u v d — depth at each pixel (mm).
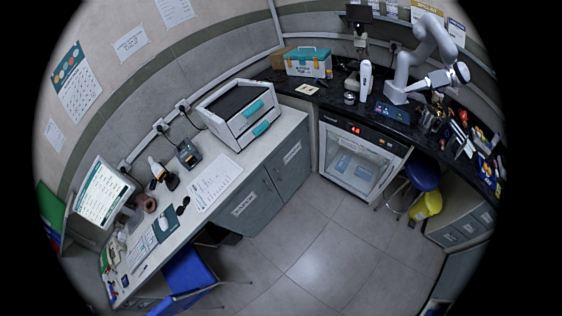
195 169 813
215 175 740
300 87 859
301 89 841
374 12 458
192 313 695
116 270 403
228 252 1123
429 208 579
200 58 804
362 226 975
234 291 867
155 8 400
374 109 595
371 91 686
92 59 261
